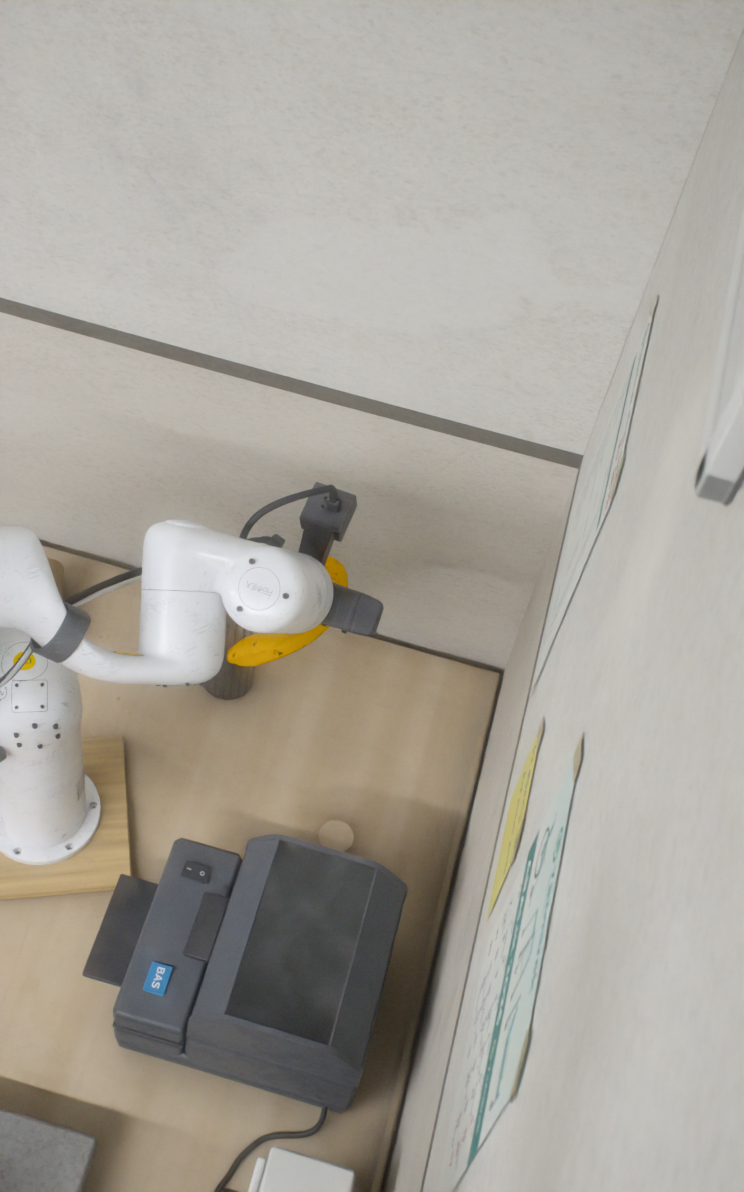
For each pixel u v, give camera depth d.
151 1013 1.466
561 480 1.588
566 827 0.853
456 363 1.494
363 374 1.539
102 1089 1.524
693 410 0.812
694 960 0.463
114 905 1.566
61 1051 1.541
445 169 1.317
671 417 0.900
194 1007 1.432
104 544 1.899
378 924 1.484
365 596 1.415
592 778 0.801
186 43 1.286
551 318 1.418
